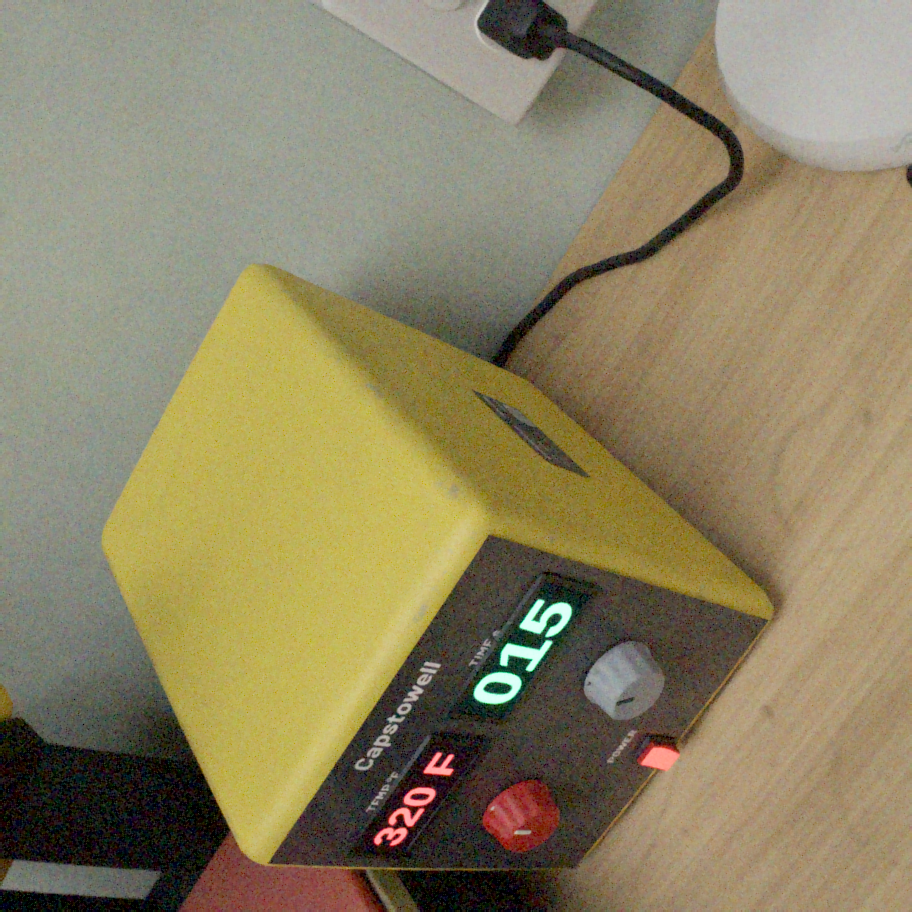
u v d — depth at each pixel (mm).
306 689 370
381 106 528
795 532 476
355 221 556
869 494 454
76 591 592
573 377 597
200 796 600
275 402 428
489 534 339
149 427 561
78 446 546
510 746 404
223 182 510
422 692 362
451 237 590
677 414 540
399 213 567
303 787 364
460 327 626
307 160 525
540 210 609
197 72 474
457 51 487
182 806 583
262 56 484
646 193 592
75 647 612
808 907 423
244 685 396
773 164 533
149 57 459
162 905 664
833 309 489
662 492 535
